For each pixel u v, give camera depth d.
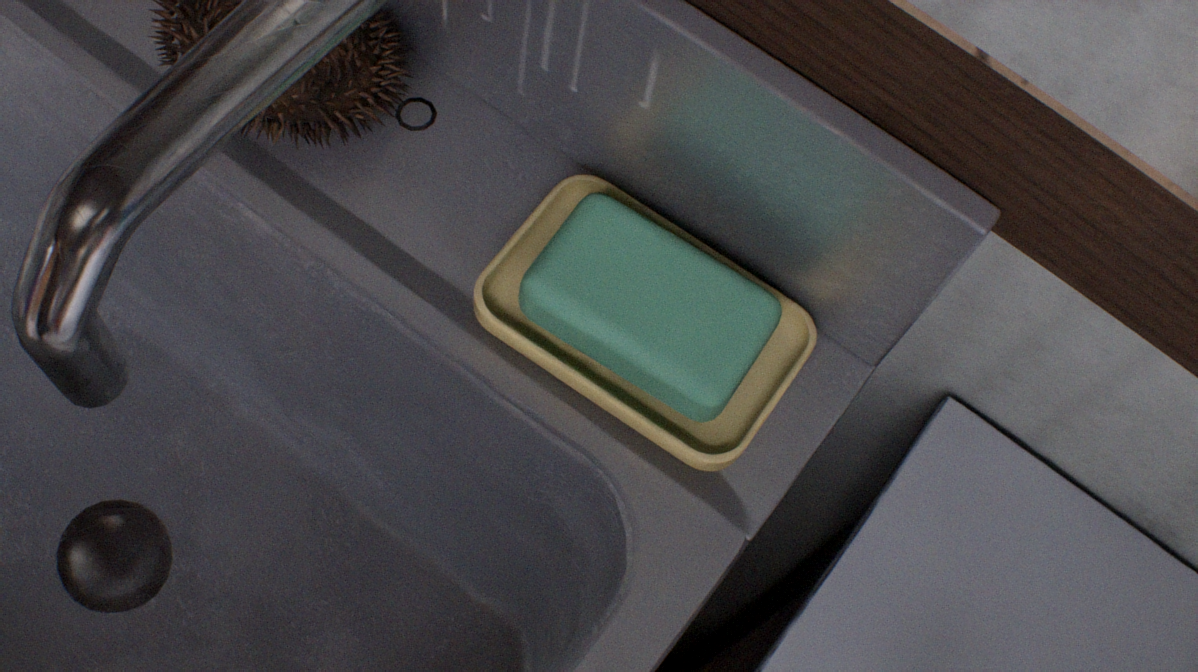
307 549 0.746
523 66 0.474
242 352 0.666
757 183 0.438
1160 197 0.340
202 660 0.714
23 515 0.734
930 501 0.472
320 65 0.475
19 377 0.767
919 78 0.368
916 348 0.490
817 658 0.445
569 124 0.487
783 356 0.479
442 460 0.579
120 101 0.500
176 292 0.659
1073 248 0.382
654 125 0.450
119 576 0.727
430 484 0.626
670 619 0.442
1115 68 0.318
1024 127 0.355
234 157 0.495
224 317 0.633
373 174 0.498
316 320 0.536
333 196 0.493
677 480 0.462
